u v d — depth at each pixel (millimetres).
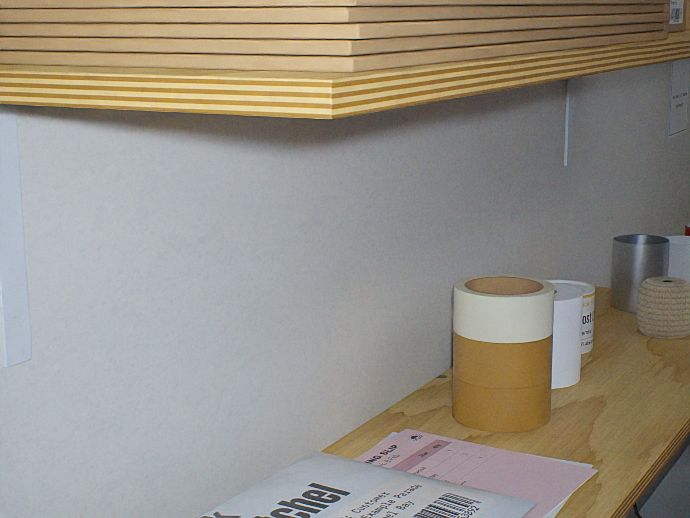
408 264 1310
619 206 2013
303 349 1127
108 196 859
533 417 1224
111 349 879
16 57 681
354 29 578
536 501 1045
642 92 2068
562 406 1298
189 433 977
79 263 839
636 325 1623
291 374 1112
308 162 1101
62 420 839
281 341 1090
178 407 960
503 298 1189
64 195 819
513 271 1599
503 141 1521
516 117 1553
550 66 776
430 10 654
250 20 602
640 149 2093
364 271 1220
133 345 901
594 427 1233
